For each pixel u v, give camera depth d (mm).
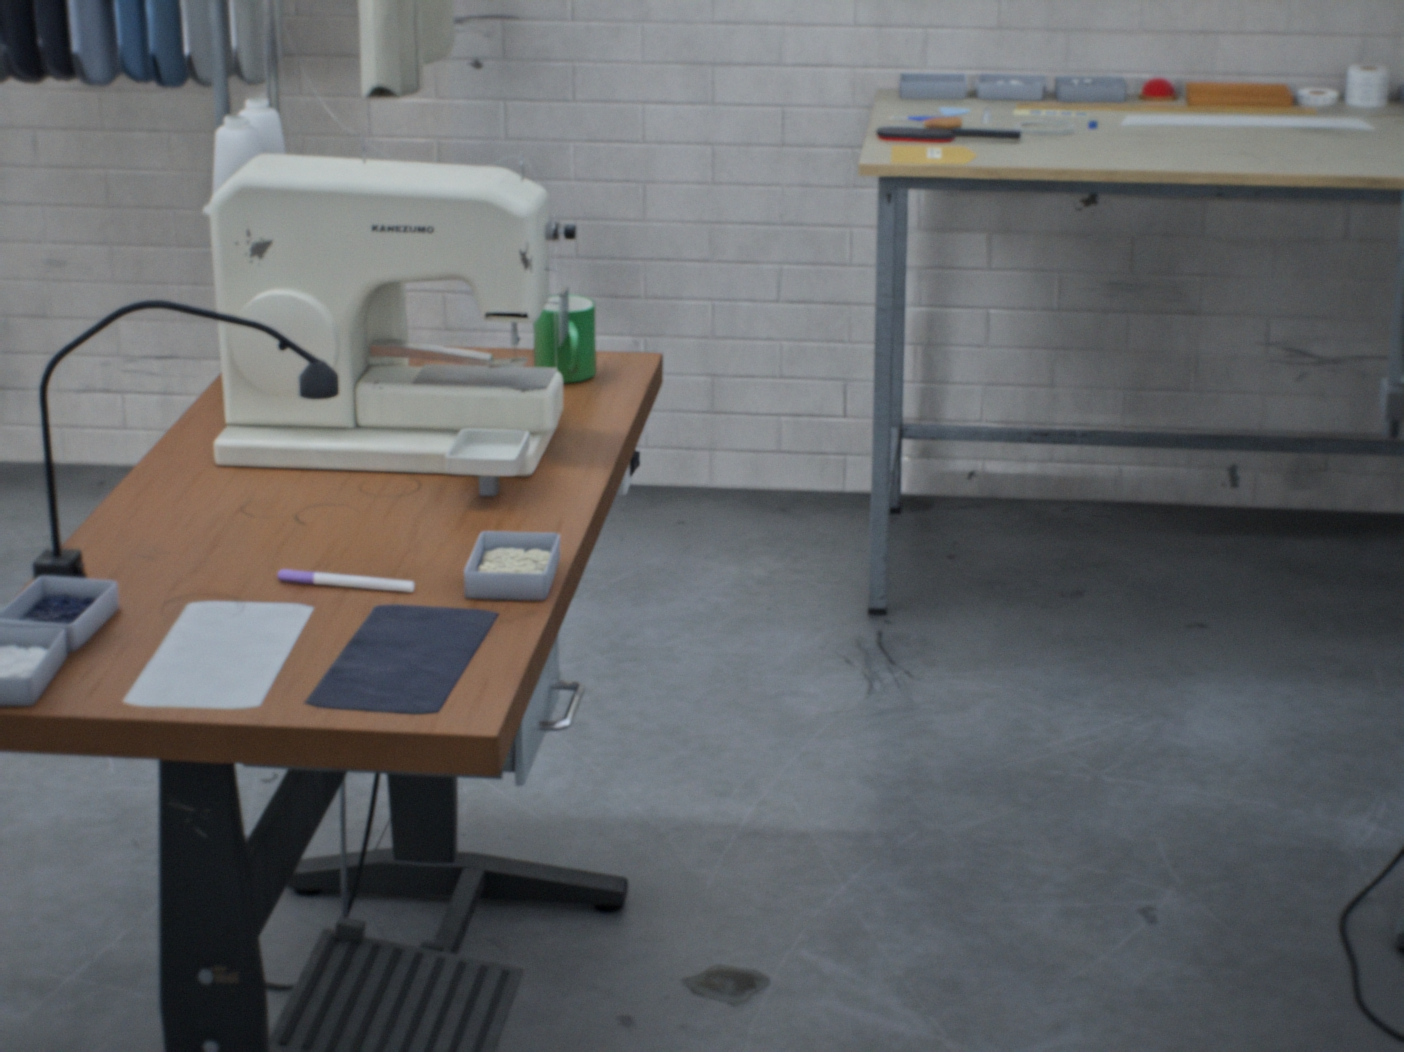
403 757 2558
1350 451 5144
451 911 3691
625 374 3572
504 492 3155
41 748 2598
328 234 3172
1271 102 4882
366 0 4571
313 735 2561
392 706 2602
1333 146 4612
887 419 4686
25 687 2596
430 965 3477
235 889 2739
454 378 3255
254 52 4773
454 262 3166
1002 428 5219
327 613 2818
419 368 3302
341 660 2704
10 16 4735
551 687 2840
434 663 2697
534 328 3532
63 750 2596
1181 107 4878
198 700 2616
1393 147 4605
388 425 3260
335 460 3218
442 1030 3344
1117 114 4849
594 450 3292
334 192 3154
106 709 2598
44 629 2703
